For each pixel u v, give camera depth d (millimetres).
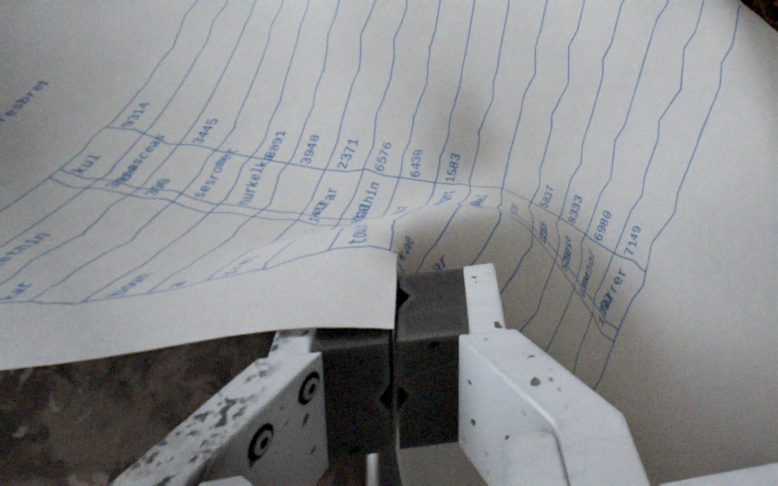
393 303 83
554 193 153
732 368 136
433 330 80
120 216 121
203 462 59
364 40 153
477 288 89
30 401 137
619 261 149
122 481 57
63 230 114
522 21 150
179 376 143
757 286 138
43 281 99
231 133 146
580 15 147
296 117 149
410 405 81
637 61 145
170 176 134
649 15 144
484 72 154
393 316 81
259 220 126
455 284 89
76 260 105
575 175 155
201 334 78
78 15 163
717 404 134
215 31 161
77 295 94
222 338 148
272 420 68
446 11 153
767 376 135
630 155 150
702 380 136
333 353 76
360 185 140
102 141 139
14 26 159
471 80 155
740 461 130
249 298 84
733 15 145
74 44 158
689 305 142
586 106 152
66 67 153
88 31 161
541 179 154
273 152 144
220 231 120
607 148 152
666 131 146
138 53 158
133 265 104
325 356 76
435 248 105
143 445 137
